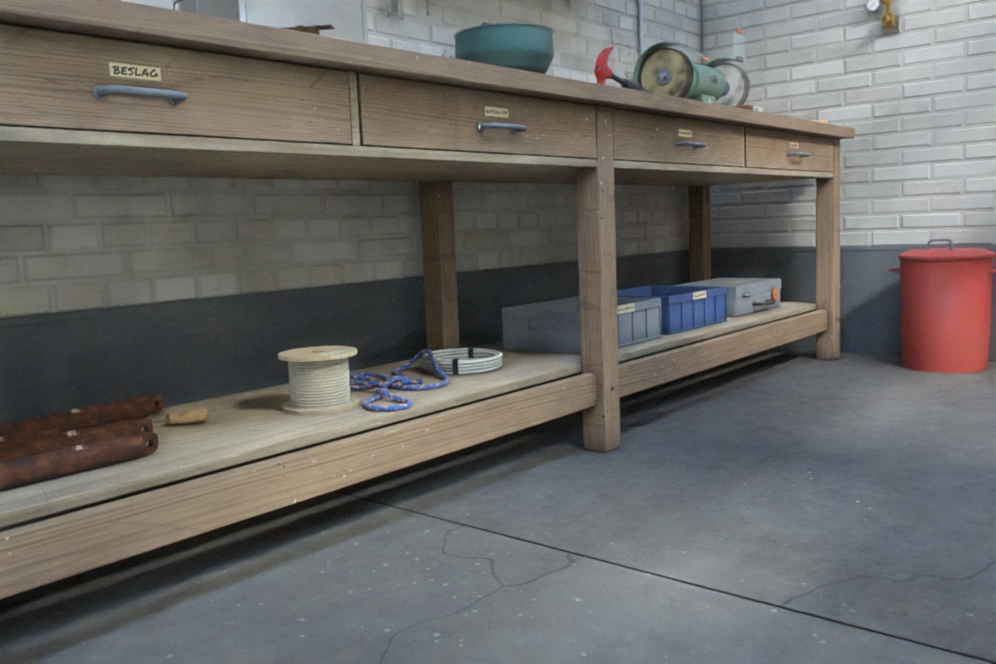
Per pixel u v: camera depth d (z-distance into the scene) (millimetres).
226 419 1722
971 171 3236
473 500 1852
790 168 3013
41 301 1776
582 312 2189
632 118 2222
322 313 2323
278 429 1615
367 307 2443
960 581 1354
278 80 1405
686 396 2841
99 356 1871
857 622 1233
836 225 3376
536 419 2003
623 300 2723
